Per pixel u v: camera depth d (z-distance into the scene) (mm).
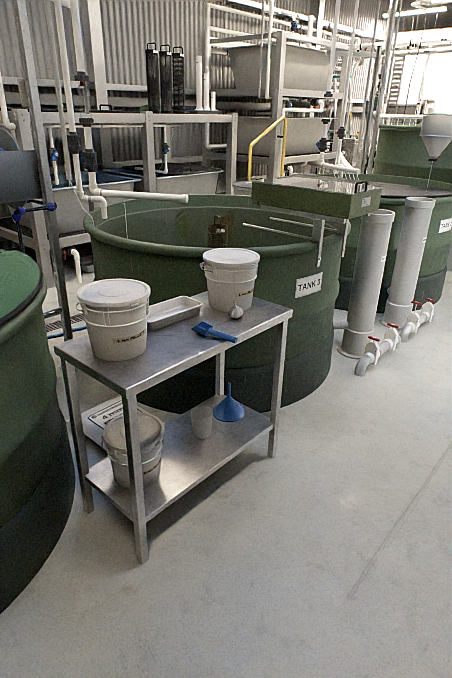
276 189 2266
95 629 1469
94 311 1381
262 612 1528
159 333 1660
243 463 2169
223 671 1366
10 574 1511
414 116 5315
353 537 1803
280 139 5836
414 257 3332
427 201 3155
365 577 1650
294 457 2213
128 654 1404
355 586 1618
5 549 1470
